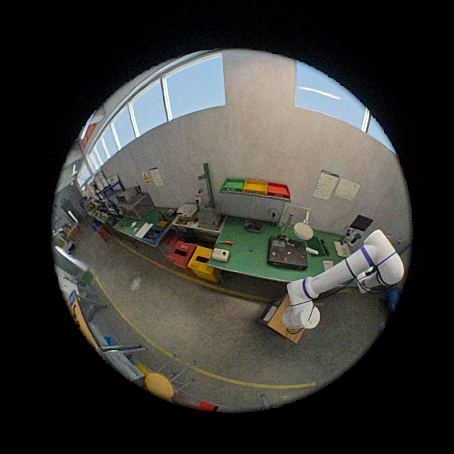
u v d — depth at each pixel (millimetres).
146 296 1393
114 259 1864
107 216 1845
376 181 484
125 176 1389
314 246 1063
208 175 1048
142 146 932
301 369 597
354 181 629
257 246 1124
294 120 523
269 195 873
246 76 340
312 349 762
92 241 2323
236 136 756
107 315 960
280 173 899
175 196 1485
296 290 618
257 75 319
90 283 1288
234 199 1276
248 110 564
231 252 1091
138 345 765
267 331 1080
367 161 437
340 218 968
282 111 501
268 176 959
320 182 805
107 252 2003
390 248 178
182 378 589
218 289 1548
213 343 1001
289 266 907
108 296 1225
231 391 501
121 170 1293
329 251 993
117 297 1265
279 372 641
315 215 1082
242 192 920
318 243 1085
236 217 1455
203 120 684
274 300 1088
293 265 877
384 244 207
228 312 1306
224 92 520
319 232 1200
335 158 594
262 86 385
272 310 1094
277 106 482
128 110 581
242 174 1021
